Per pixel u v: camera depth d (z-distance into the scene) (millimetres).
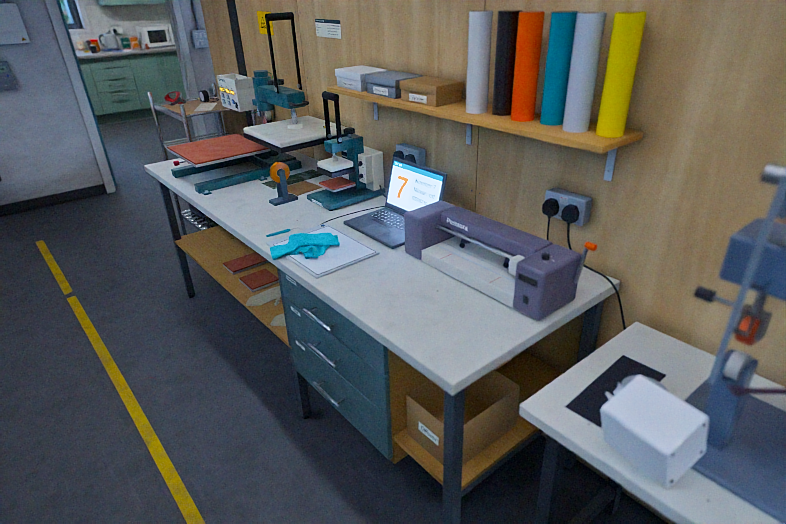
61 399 2554
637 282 1654
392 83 1987
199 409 2457
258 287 2596
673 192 1479
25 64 4362
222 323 3068
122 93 7474
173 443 2282
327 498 2014
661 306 1619
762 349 1436
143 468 2173
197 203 2418
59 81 4537
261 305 2477
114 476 2145
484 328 1490
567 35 1466
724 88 1306
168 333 2999
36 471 2185
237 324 3054
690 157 1416
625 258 1659
